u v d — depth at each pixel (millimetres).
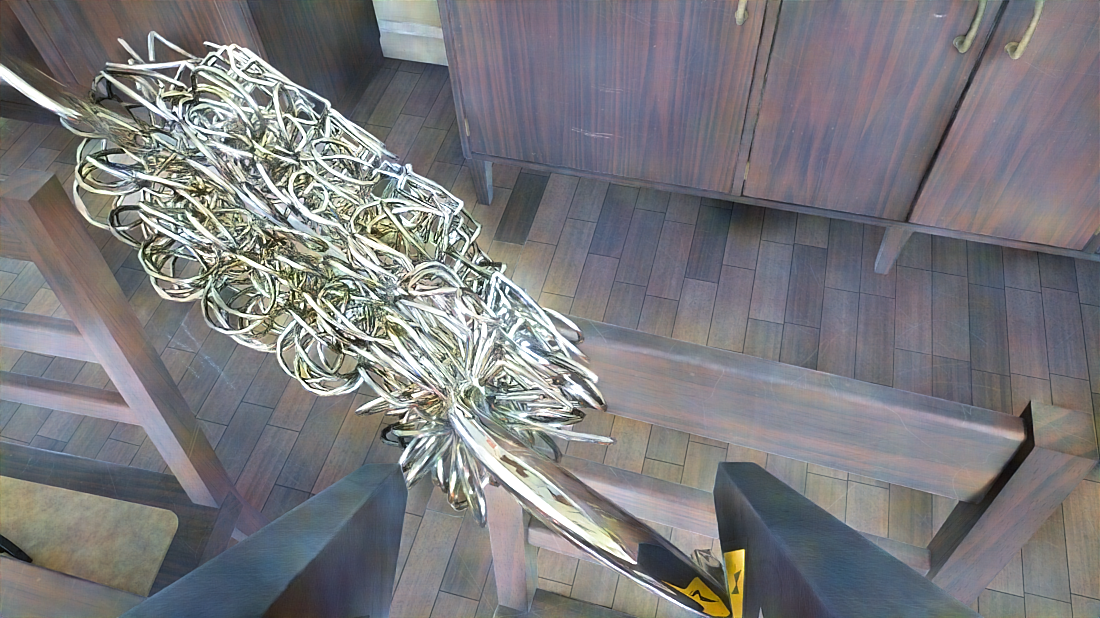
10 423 1581
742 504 131
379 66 2172
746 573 128
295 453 1519
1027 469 496
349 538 120
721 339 1629
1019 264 1709
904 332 1621
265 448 1527
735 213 1823
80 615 605
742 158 1547
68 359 1663
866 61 1320
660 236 1792
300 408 1575
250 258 207
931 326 1627
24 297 1763
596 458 1489
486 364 174
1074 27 1190
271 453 1521
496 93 1580
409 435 150
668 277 1725
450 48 1521
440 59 2156
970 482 532
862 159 1476
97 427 1568
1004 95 1304
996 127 1353
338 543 114
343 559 116
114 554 947
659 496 661
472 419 139
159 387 831
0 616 607
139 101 204
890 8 1240
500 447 132
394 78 2147
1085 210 1437
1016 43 1229
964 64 1280
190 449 902
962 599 619
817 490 1436
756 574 121
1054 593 1318
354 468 1496
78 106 185
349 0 1941
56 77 1892
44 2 1707
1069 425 490
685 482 1455
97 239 1854
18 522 975
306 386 231
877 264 1689
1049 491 504
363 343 197
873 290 1684
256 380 1616
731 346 1618
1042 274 1691
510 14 1429
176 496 991
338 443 1527
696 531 680
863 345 1607
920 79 1321
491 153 1715
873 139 1436
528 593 864
